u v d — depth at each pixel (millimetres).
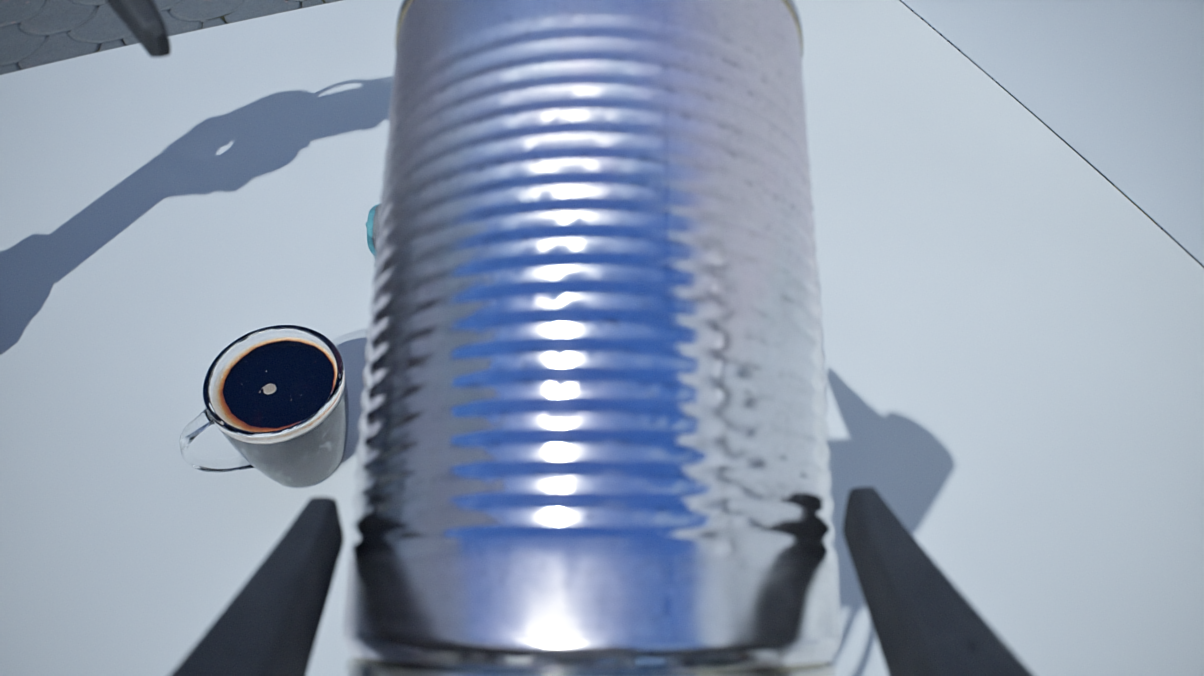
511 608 101
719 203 120
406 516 111
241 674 91
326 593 115
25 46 2194
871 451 610
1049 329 690
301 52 882
